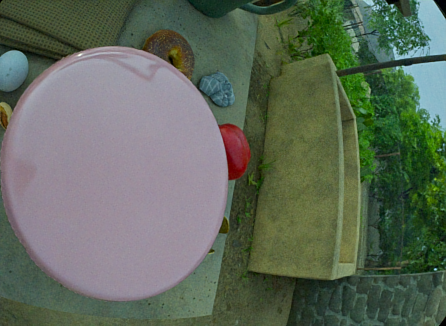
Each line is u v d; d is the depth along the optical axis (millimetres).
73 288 115
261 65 2289
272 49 2571
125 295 139
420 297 1374
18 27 155
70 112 126
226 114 438
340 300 1961
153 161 172
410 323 1313
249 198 1813
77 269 117
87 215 129
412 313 1361
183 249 182
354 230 2070
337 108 1750
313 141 1791
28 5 155
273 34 2693
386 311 1564
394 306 1531
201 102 216
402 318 1411
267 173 1973
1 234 153
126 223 149
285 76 2237
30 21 162
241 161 339
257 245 1775
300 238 1573
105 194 141
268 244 1718
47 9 176
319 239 1478
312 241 1506
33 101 107
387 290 1670
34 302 164
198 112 212
